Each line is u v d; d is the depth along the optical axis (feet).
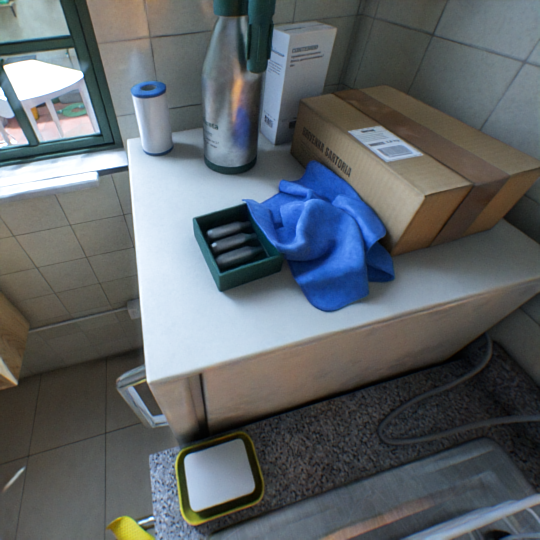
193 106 2.268
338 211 1.252
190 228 1.417
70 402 4.228
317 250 1.199
